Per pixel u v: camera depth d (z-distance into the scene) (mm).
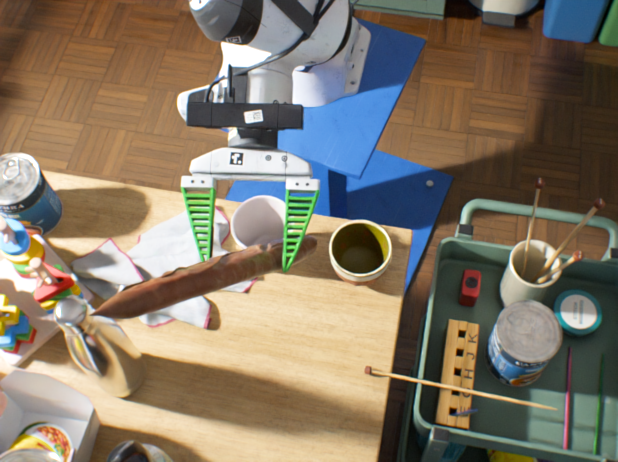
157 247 1201
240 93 890
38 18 2456
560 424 1106
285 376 1110
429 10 2271
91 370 988
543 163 2123
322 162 1418
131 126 2237
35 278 1186
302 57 873
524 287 1100
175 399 1100
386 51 1538
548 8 2294
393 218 2045
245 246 1103
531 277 1204
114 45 2389
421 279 1971
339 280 1179
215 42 2378
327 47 864
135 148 2199
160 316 1160
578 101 2219
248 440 1068
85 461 1040
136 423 1085
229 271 838
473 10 2389
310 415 1082
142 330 1152
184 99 906
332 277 1182
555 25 2282
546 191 2080
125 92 2298
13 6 2486
